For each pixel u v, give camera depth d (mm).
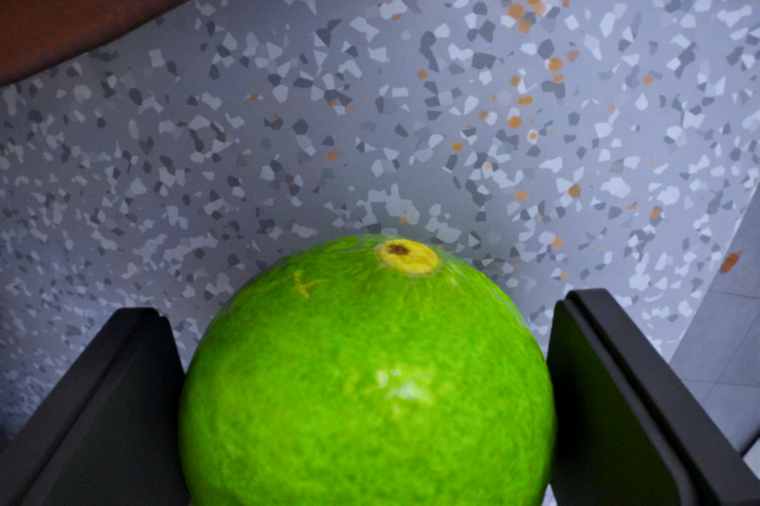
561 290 92
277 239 93
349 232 90
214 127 83
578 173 81
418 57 74
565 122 77
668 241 85
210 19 74
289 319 54
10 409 132
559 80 73
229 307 63
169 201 91
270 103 80
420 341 52
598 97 74
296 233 92
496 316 59
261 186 88
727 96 71
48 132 86
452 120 79
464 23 71
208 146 85
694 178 79
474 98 77
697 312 1146
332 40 74
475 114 78
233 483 50
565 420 65
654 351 53
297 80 78
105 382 53
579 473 59
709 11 65
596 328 60
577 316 63
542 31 70
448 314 56
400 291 56
